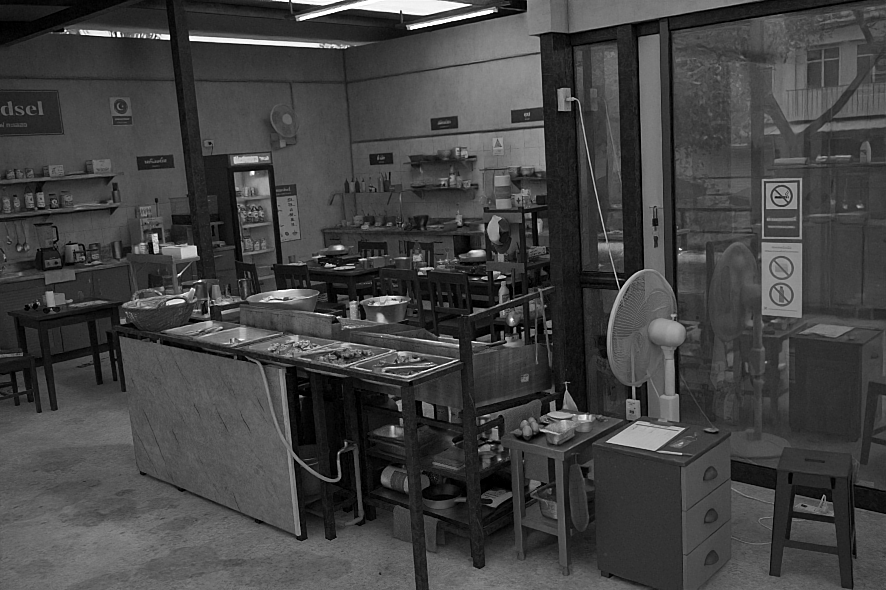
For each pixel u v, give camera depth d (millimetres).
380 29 10485
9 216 8096
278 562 3820
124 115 9135
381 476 4167
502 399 3771
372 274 7877
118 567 3877
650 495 3269
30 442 5800
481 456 3922
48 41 8504
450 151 10183
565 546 3497
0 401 6929
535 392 3953
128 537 4187
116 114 9069
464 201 10316
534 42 9262
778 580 3381
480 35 9741
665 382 3955
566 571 3528
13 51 8266
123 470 5132
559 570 3578
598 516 3455
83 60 8774
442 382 3668
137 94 9231
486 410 3698
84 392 7033
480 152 10020
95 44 8856
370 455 4150
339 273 7708
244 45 10187
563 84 4564
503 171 9837
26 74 8369
